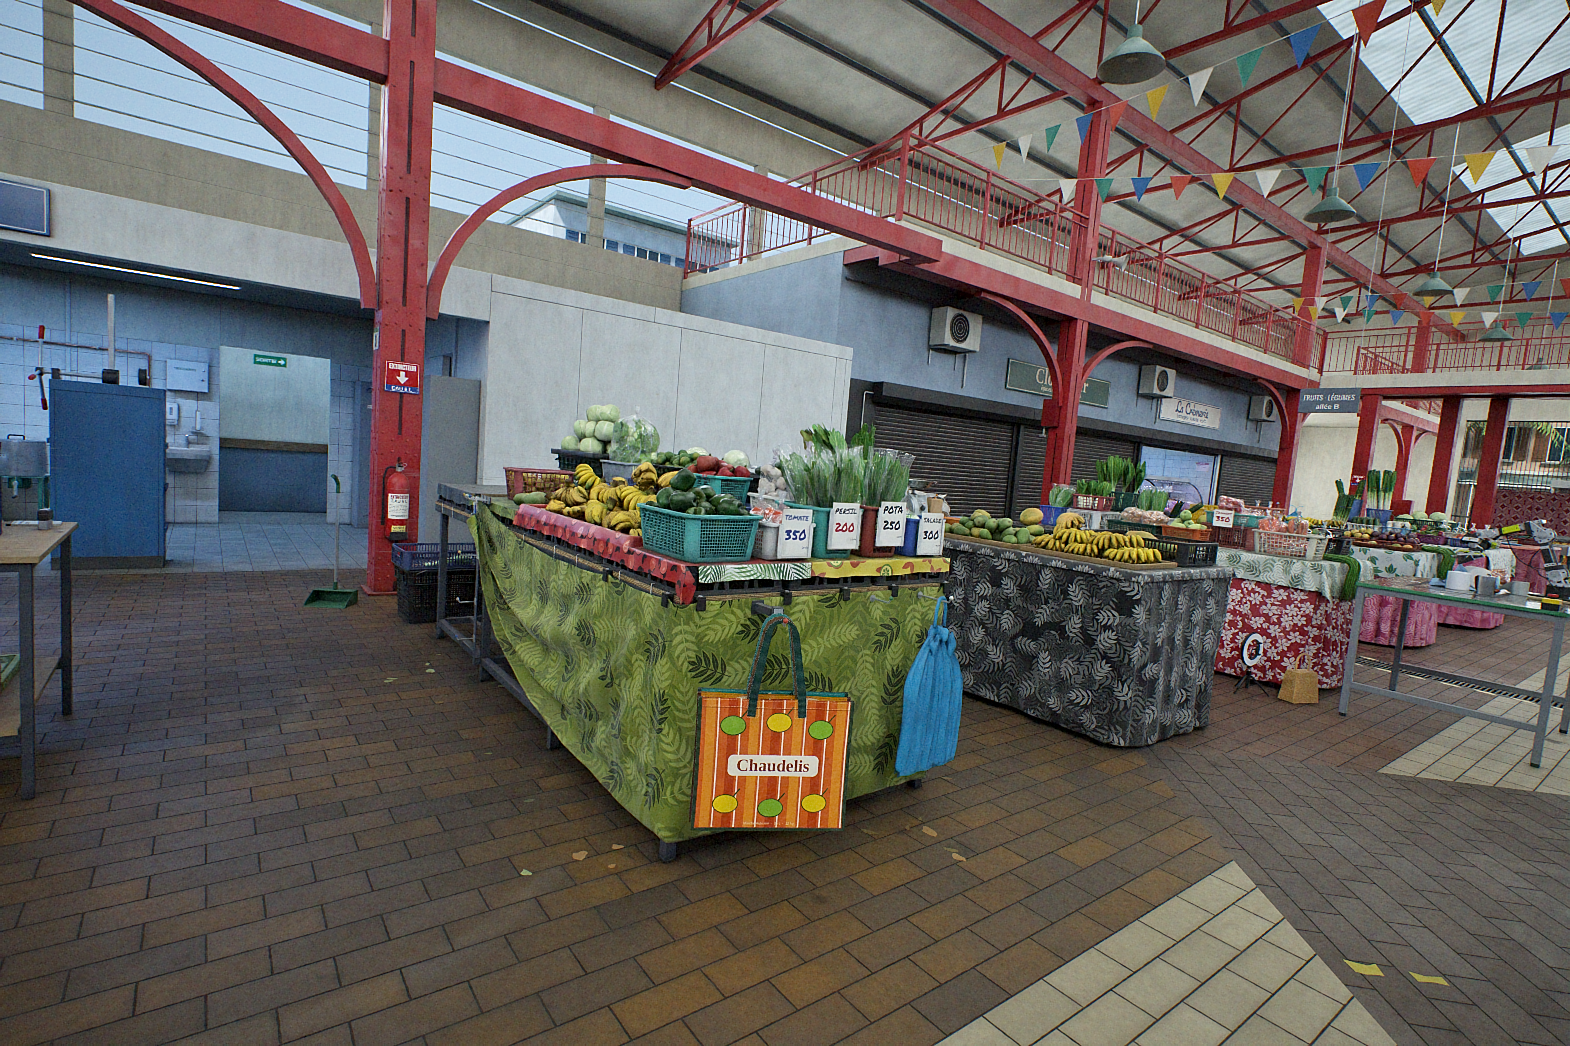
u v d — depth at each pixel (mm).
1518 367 24591
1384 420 21993
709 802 2190
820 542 2625
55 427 5610
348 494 9545
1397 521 8866
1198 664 4041
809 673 2566
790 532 2481
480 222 5953
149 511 5996
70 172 8606
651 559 2399
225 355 9660
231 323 8627
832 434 3377
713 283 12611
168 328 8299
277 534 8279
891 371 10847
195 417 8457
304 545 7707
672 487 2441
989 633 4225
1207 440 16692
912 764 2728
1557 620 3872
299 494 10328
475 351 7467
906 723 2702
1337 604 5123
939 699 2768
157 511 6026
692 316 8386
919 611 2868
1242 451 17859
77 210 5333
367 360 9495
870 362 10579
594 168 6448
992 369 12213
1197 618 3962
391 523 5608
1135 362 14841
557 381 7561
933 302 11153
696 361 8491
